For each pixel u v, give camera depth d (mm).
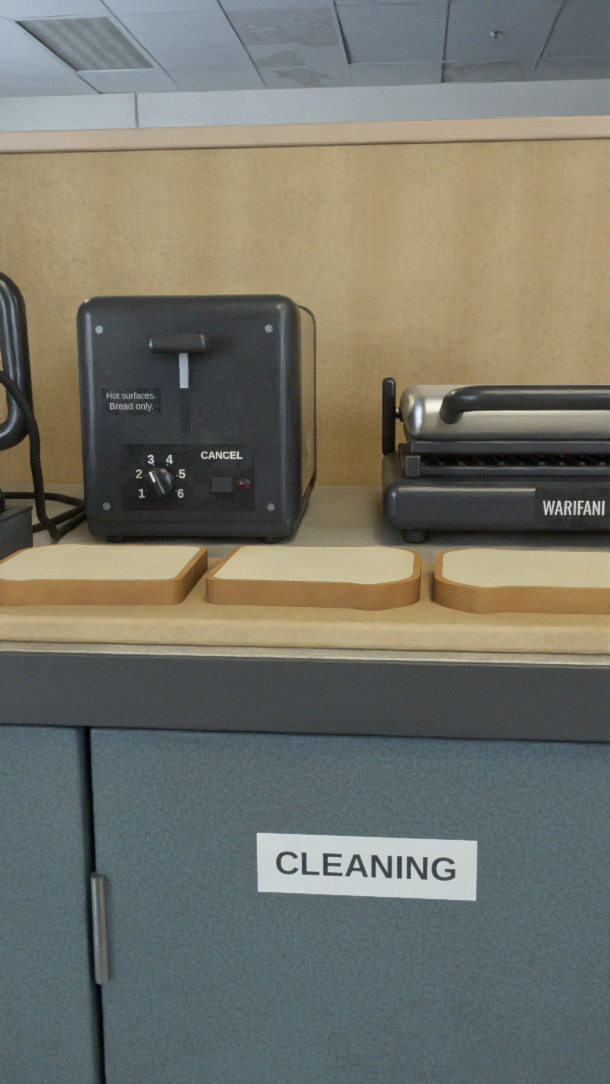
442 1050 549
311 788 530
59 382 1165
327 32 6230
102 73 7103
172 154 1108
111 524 803
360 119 7546
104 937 552
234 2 5666
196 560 608
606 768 513
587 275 1089
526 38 6367
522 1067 546
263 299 769
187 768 535
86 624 534
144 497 795
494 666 501
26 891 557
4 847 553
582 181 1073
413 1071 553
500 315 1105
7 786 547
